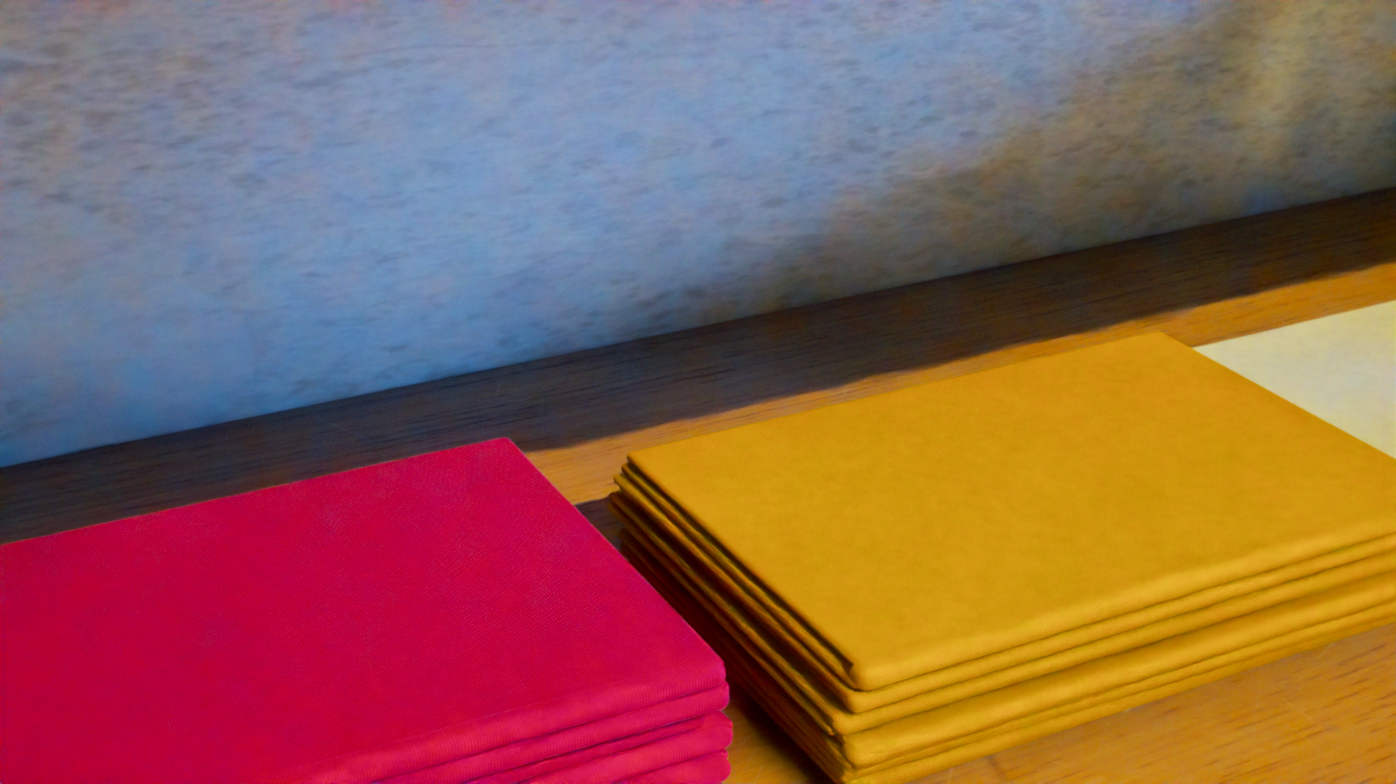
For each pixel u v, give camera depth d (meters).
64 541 0.529
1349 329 0.738
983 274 0.854
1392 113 0.945
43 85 0.651
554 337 0.778
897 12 0.794
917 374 0.760
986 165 0.844
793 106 0.788
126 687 0.467
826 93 0.793
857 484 0.588
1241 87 0.894
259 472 0.686
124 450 0.702
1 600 0.502
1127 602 0.531
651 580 0.604
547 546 0.527
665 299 0.795
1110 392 0.646
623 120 0.755
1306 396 0.684
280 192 0.703
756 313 0.818
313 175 0.706
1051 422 0.626
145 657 0.478
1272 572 0.558
